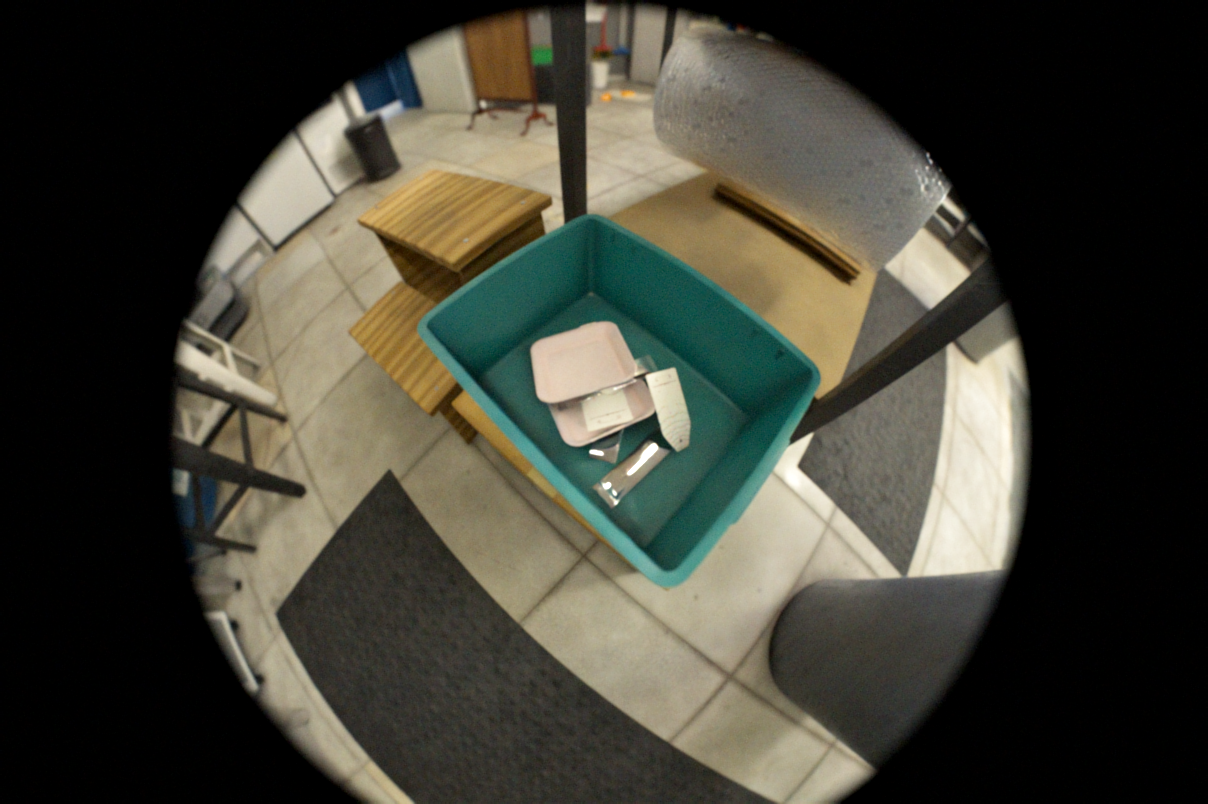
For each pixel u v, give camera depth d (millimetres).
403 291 592
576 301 500
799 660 430
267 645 476
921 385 806
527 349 470
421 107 2022
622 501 395
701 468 411
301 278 954
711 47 242
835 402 435
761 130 298
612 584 606
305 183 945
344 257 979
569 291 469
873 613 333
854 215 304
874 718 218
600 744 476
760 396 393
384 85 1716
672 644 561
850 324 583
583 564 619
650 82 2151
